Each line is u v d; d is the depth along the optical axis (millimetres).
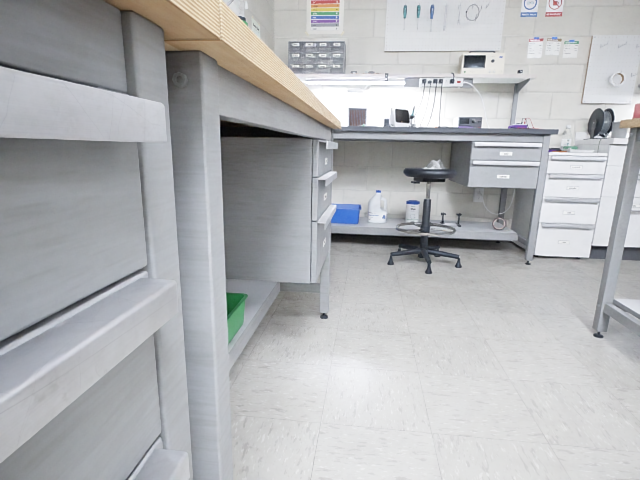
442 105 3236
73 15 208
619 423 1140
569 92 3117
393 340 1608
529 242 2705
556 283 2361
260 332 1653
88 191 218
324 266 1738
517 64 3112
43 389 160
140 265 272
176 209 383
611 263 1590
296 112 845
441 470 958
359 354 1493
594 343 1620
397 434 1076
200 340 413
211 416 433
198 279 398
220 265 418
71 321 203
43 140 186
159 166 287
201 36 305
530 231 2689
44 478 196
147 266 286
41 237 187
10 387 147
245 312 1410
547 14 3008
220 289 421
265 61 444
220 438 442
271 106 631
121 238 249
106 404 242
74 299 211
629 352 1552
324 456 994
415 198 3428
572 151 2796
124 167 249
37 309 187
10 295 172
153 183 280
